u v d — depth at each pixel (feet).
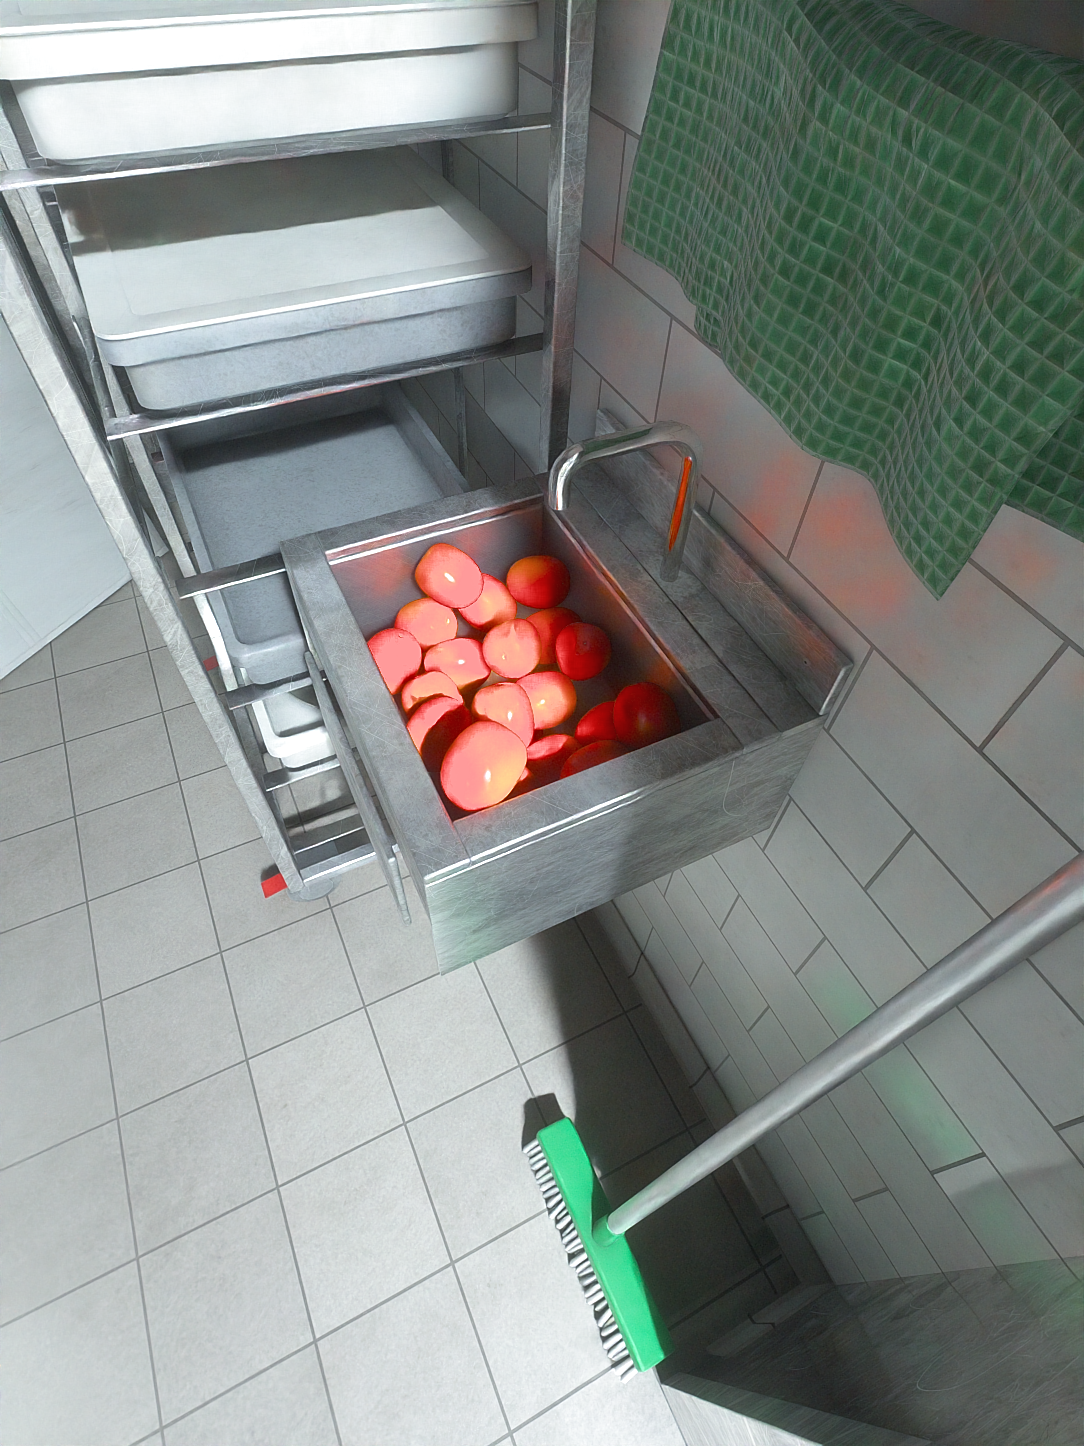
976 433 1.133
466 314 2.491
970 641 1.619
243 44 1.760
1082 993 1.656
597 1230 3.371
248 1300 3.523
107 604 6.228
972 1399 1.505
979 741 1.684
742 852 2.832
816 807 2.317
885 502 1.403
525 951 4.573
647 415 2.449
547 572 2.612
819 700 2.074
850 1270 3.174
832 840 2.299
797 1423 1.878
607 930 4.653
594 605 2.602
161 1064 4.125
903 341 1.249
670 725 2.227
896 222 1.169
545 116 2.183
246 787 3.492
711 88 1.442
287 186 2.785
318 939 4.576
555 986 4.451
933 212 1.114
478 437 3.928
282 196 2.725
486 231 2.579
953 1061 2.126
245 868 4.842
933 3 1.271
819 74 1.174
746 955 3.086
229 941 4.551
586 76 2.025
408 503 4.039
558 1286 3.593
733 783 2.168
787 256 1.339
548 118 2.173
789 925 2.696
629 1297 3.301
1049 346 1.005
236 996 4.357
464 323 2.510
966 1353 1.747
